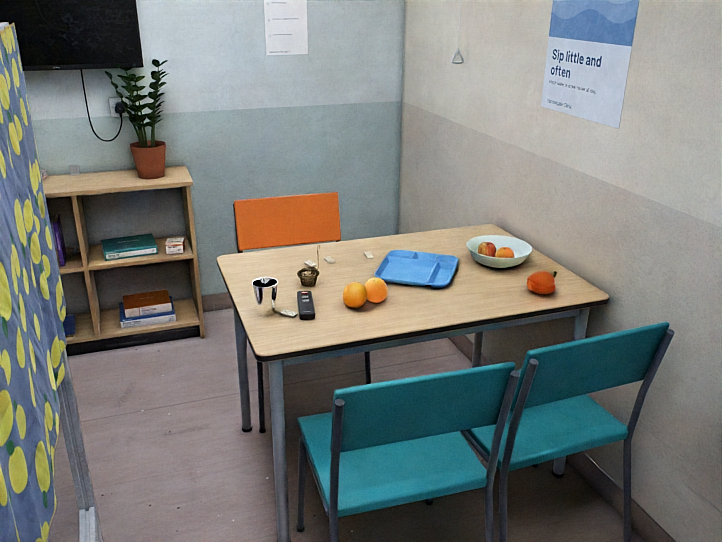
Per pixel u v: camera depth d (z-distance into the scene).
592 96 2.143
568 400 2.124
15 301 0.969
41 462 0.999
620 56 2.003
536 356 1.651
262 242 2.826
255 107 3.344
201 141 3.319
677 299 1.913
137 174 3.172
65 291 3.361
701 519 1.933
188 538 2.175
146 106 2.955
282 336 1.892
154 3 3.020
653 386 2.050
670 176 1.879
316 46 3.331
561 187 2.360
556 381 1.747
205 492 2.371
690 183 1.815
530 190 2.546
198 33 3.128
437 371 3.121
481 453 1.939
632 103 1.982
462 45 2.897
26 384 0.958
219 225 3.513
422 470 1.817
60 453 2.563
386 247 2.536
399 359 3.218
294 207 2.841
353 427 1.558
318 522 2.242
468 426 1.679
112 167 3.226
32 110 3.020
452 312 2.037
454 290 2.183
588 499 2.350
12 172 1.120
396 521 2.249
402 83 3.552
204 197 3.430
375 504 1.704
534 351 1.646
